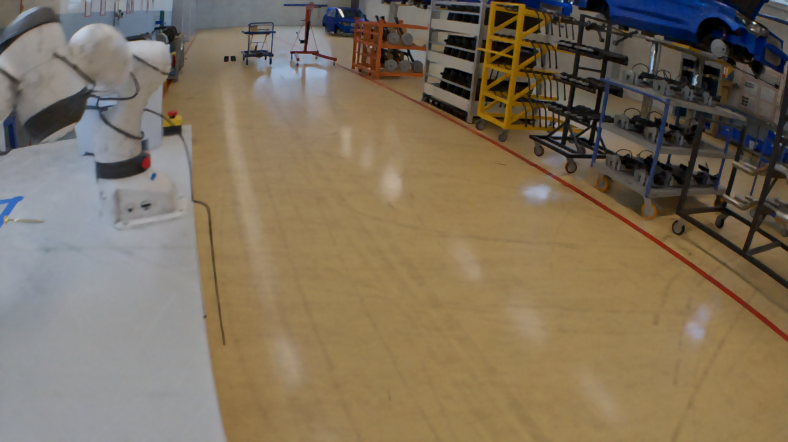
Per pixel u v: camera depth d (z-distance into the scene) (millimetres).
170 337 632
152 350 601
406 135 5098
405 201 3439
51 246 808
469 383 1837
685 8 5153
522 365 1951
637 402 1743
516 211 3465
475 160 4507
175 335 638
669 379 1869
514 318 2260
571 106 4465
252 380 1737
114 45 586
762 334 2185
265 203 3214
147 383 543
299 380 1771
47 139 531
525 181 4105
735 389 1776
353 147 4535
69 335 591
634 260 2923
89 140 1280
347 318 2160
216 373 1741
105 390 515
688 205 4115
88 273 744
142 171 914
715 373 1893
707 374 1889
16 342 546
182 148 1415
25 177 1137
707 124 9208
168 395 532
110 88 718
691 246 3227
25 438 404
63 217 927
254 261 2525
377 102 6647
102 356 569
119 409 493
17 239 813
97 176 876
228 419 1541
